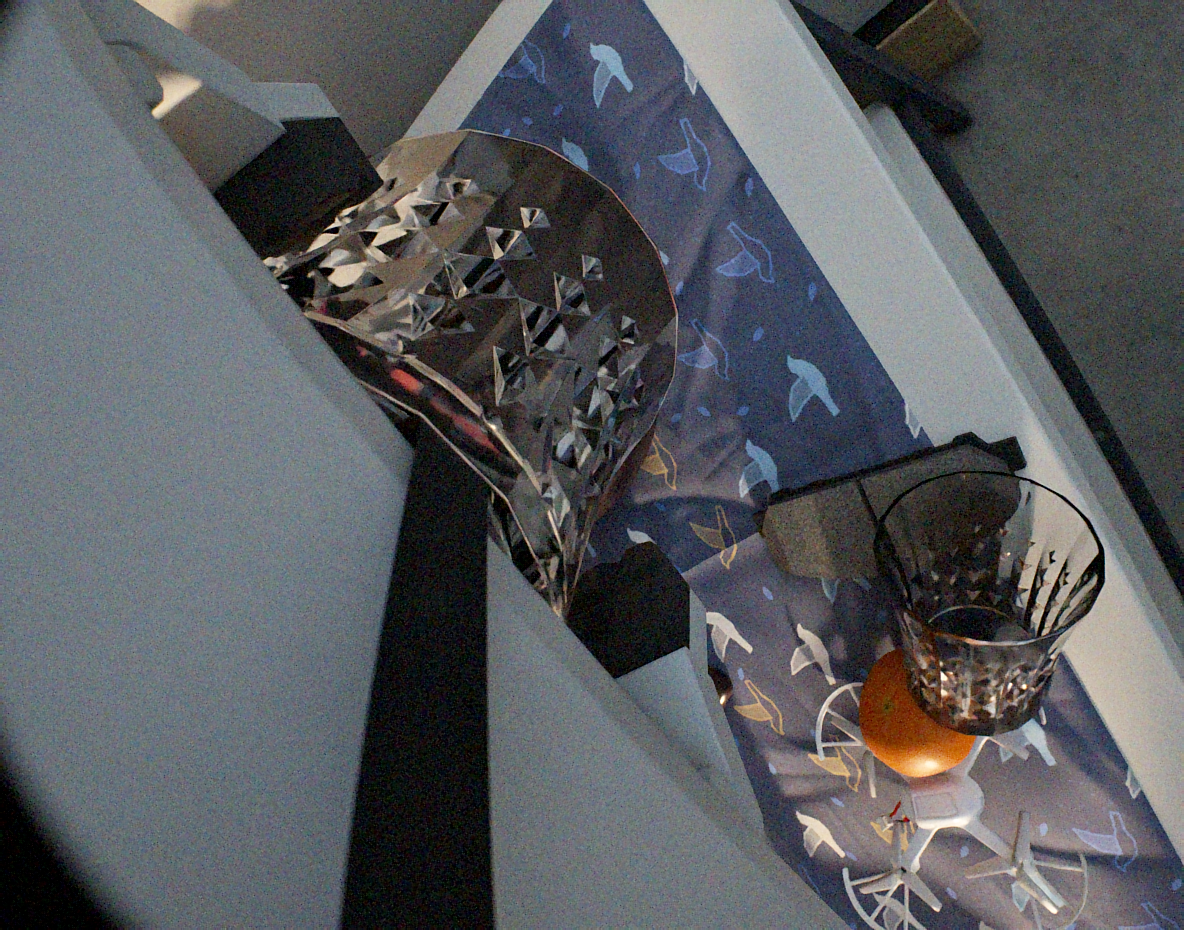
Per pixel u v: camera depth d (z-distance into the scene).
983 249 0.842
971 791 0.347
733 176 0.378
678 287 0.412
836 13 0.831
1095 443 0.810
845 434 0.376
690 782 0.061
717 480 0.427
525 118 0.445
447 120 0.484
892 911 0.428
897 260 0.343
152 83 0.052
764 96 0.360
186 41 0.060
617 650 0.099
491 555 0.052
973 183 1.144
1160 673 0.316
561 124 0.431
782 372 0.388
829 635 0.408
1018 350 0.829
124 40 0.051
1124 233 1.043
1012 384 0.327
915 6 0.874
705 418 0.421
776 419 0.396
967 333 0.333
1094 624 0.329
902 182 0.352
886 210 0.340
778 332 0.384
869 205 0.344
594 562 0.498
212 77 0.061
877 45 0.916
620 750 0.053
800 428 0.389
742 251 0.385
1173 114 0.972
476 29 0.548
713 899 0.053
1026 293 0.827
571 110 0.425
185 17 0.389
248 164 0.072
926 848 0.404
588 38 0.407
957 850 0.393
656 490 0.454
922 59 1.031
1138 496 0.806
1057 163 1.071
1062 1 1.014
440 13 0.511
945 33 0.979
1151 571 0.798
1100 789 0.341
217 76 0.062
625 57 0.397
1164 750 0.321
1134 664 0.322
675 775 0.059
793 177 0.361
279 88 0.073
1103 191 1.046
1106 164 1.035
